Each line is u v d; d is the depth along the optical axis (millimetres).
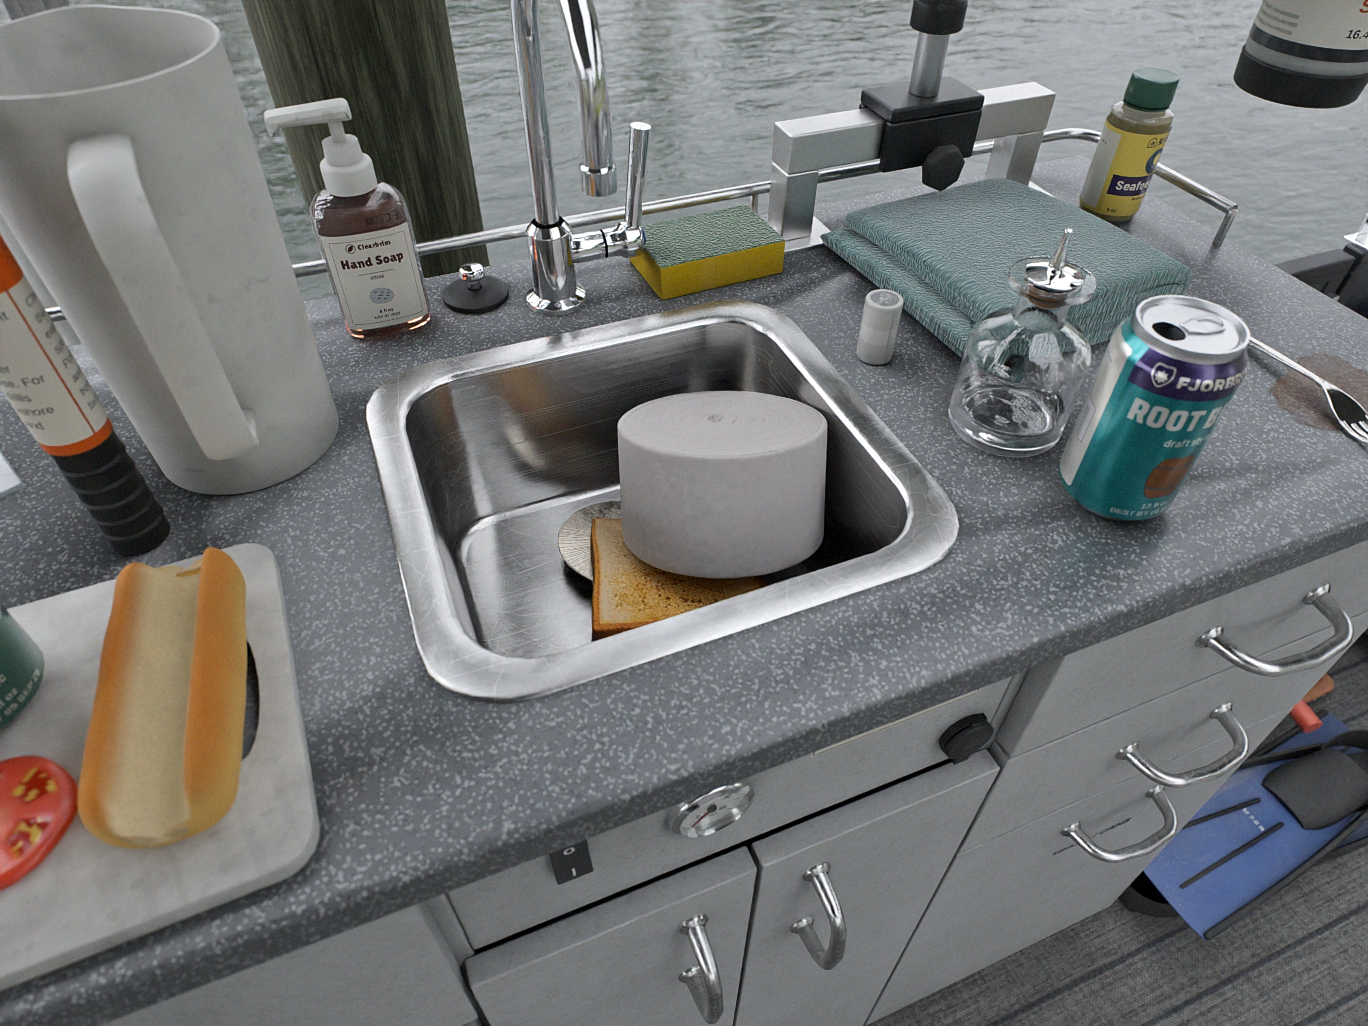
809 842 570
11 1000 331
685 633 453
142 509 479
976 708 565
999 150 796
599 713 422
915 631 458
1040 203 714
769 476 543
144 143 384
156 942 346
